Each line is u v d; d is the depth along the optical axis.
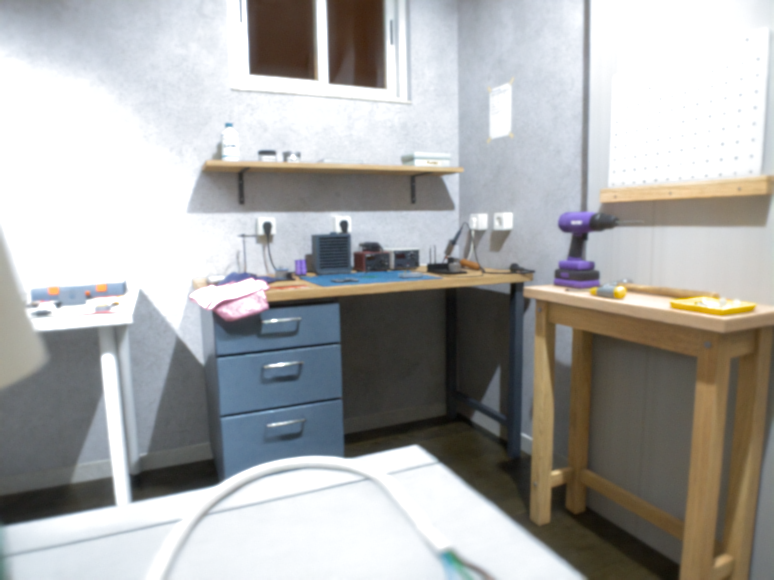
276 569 0.231
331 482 0.311
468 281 1.856
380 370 2.423
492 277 1.897
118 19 1.833
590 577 1.363
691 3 1.253
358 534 0.258
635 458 1.517
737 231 1.199
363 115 2.253
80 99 1.813
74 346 1.893
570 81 1.779
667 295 1.290
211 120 2.003
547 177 1.922
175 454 2.077
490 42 2.174
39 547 0.247
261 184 2.108
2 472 1.836
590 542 1.516
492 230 2.263
